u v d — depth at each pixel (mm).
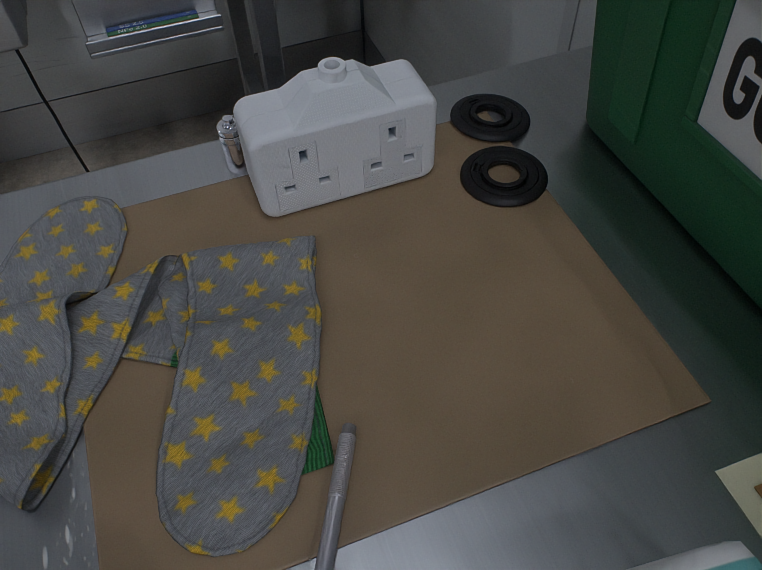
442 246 410
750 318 375
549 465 323
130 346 365
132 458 329
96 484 321
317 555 289
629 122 423
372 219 426
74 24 1645
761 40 301
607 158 460
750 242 361
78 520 313
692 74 356
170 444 322
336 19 1890
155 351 364
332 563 286
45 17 1610
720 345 364
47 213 436
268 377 345
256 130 381
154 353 363
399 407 343
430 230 419
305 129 383
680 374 351
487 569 295
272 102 397
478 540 303
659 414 337
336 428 336
